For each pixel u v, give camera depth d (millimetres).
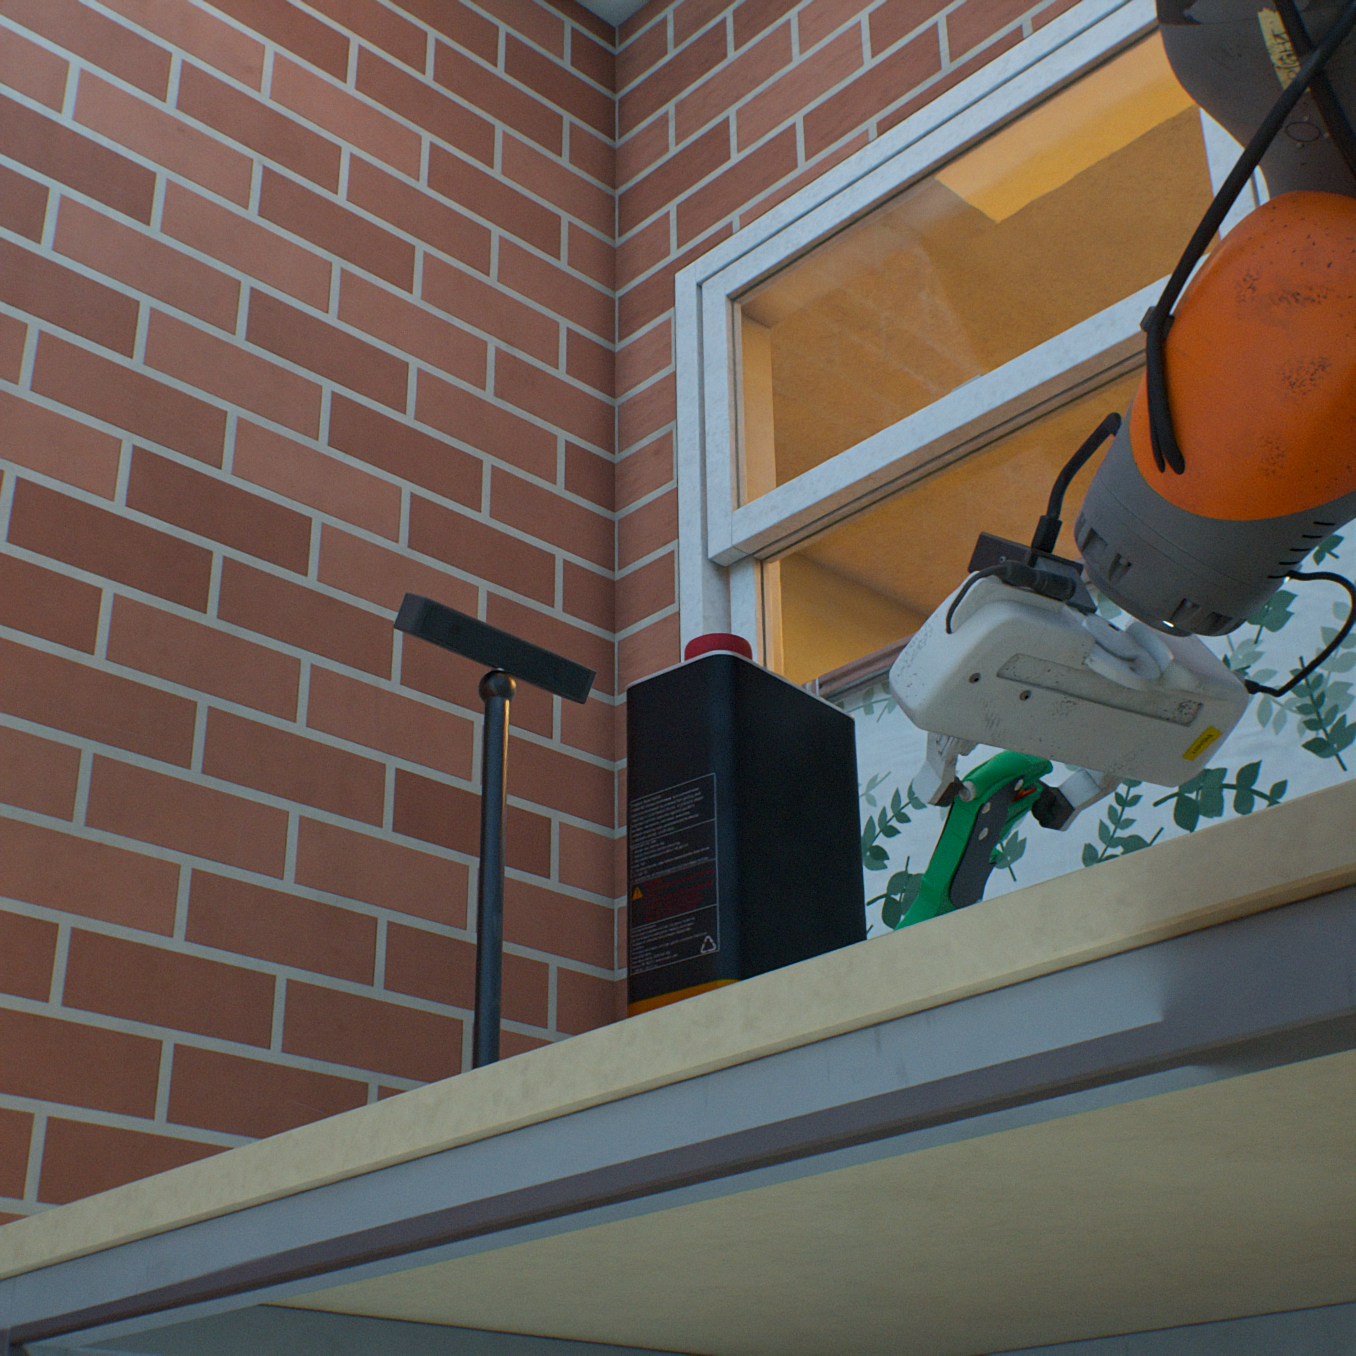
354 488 1937
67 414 1730
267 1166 892
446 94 2232
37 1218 1040
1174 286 899
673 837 873
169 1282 944
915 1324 1267
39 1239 1031
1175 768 1048
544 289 2240
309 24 2112
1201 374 892
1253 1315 1252
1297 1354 1222
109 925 1594
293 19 2097
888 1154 682
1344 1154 850
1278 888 555
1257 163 885
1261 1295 1184
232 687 1756
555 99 2371
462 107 2245
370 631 1890
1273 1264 1089
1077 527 967
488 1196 786
